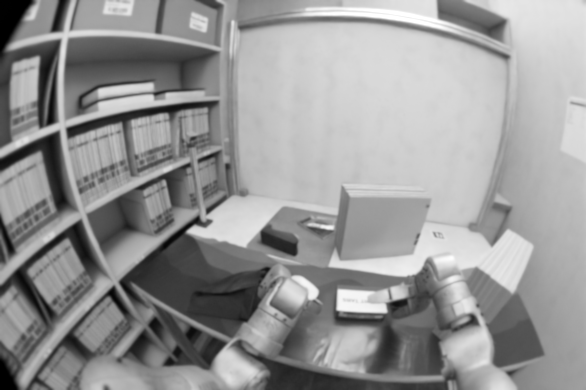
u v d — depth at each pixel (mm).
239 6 1263
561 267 438
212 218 912
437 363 353
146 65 760
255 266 663
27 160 189
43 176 263
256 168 1088
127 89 532
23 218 189
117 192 567
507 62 524
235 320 472
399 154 880
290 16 674
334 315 509
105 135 483
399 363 373
